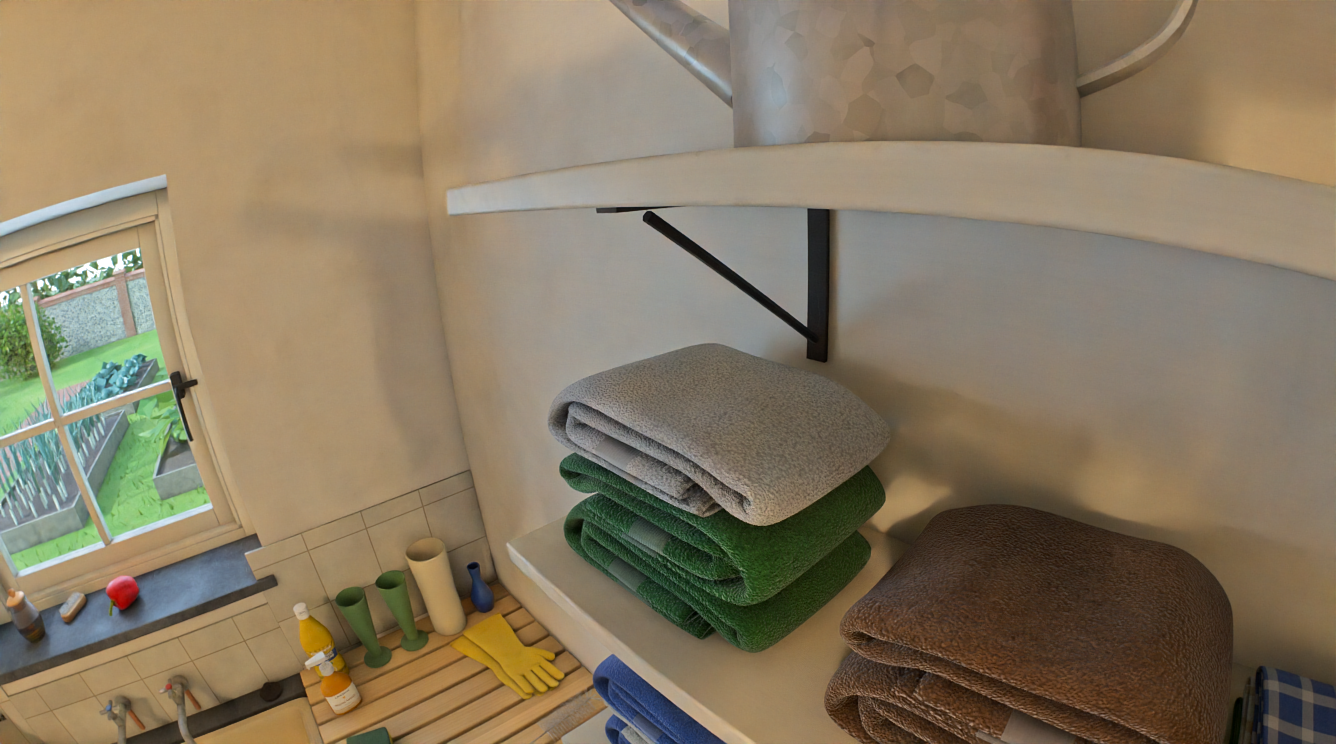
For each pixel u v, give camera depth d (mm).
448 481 1287
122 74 601
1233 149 201
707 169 204
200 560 1015
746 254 521
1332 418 179
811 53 204
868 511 389
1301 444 199
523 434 1018
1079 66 261
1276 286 200
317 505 1072
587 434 415
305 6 814
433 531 1281
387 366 1138
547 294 816
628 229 639
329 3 846
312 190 941
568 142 682
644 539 383
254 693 974
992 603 245
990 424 383
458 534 1332
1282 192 71
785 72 217
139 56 614
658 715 481
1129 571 236
